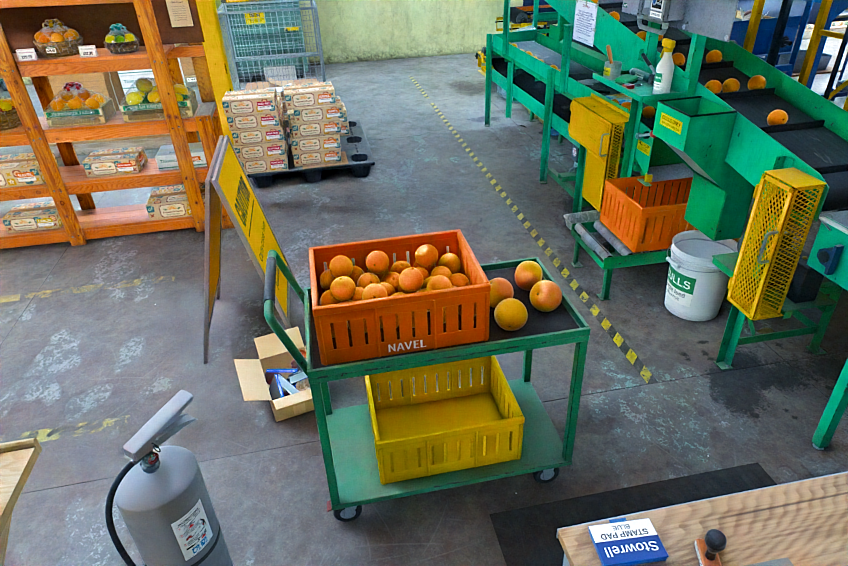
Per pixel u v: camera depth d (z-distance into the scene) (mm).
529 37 5444
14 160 3745
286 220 4131
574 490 2127
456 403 2301
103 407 2582
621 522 1027
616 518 1051
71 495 2190
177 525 1484
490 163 4940
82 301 3321
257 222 2876
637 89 2754
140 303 3282
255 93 4376
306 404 2489
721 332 2882
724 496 1084
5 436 2458
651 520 1045
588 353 2779
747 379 2593
